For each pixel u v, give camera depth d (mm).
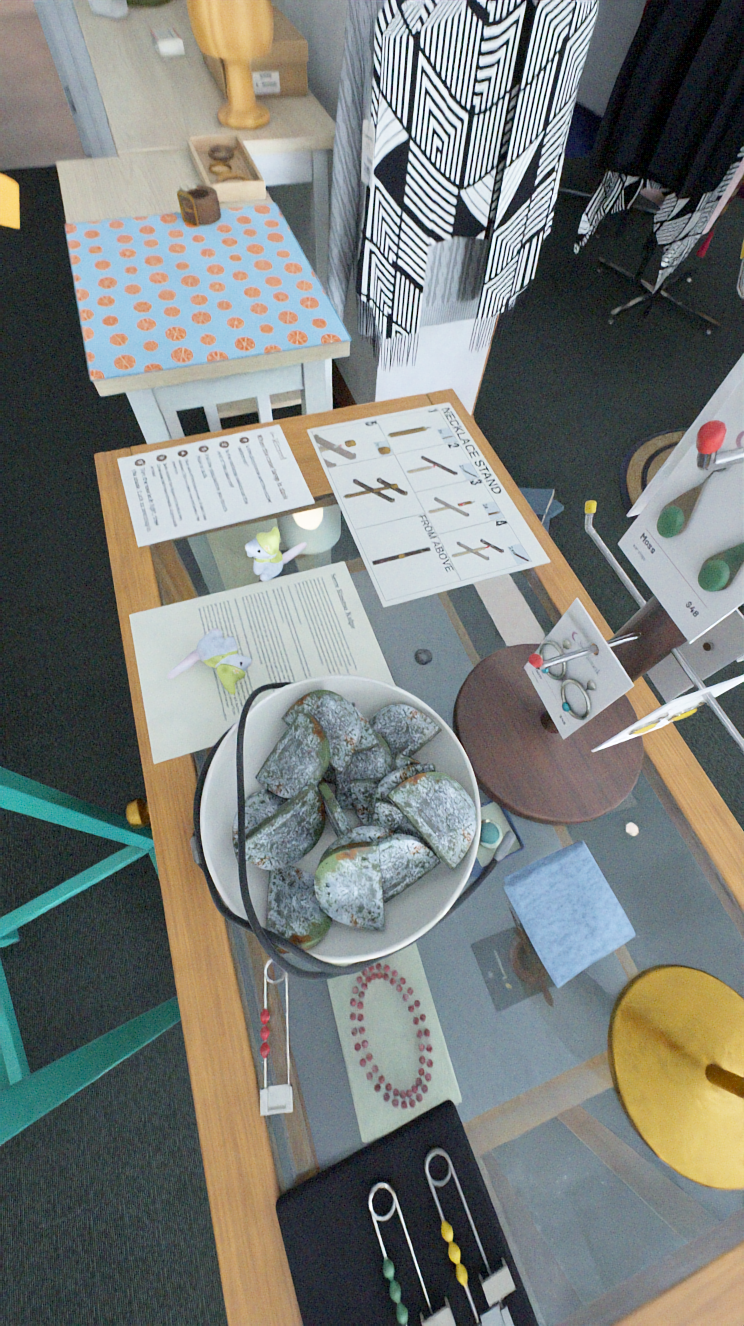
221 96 1255
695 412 2214
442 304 1356
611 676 277
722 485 185
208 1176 312
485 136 1001
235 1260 296
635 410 2199
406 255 1118
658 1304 297
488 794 427
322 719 394
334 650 488
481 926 680
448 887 357
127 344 773
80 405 2032
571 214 3038
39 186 2859
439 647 878
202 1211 982
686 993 361
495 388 2220
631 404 2217
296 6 1387
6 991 1034
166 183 1026
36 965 1153
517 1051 619
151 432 863
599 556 1804
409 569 538
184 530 547
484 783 421
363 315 1205
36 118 3281
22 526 1734
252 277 878
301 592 517
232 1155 317
